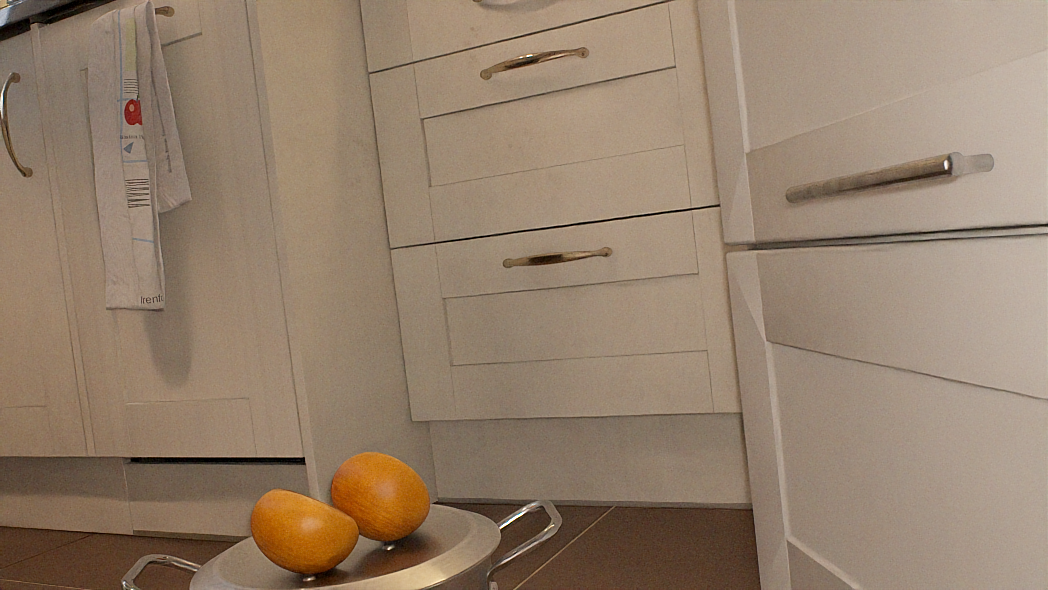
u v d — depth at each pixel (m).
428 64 1.417
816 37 0.713
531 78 1.339
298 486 1.364
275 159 1.262
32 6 1.430
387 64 1.451
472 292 1.419
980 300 0.534
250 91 1.271
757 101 0.847
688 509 1.339
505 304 1.403
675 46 1.237
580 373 1.348
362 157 1.442
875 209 0.644
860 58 0.650
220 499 1.442
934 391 0.608
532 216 1.360
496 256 1.394
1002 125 0.495
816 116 0.731
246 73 1.271
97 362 1.472
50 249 1.500
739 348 0.960
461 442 1.514
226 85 1.290
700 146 1.235
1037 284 0.482
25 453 1.583
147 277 1.325
